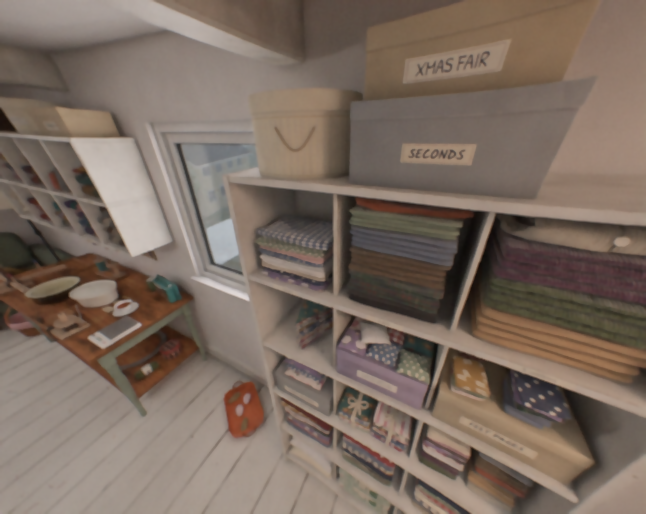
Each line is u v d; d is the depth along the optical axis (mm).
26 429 1800
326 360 912
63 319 1539
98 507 1426
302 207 987
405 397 749
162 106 1151
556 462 593
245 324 1720
